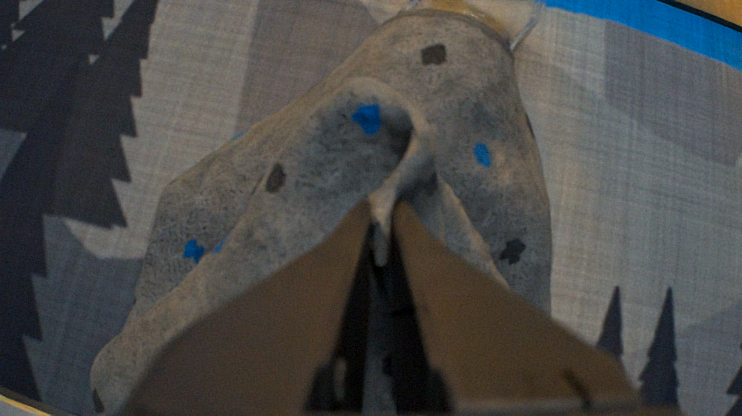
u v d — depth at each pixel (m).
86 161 0.211
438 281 0.085
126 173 0.210
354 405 0.095
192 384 0.057
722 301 0.211
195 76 0.223
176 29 0.229
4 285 0.195
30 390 0.185
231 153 0.190
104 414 0.167
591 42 0.240
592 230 0.216
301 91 0.224
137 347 0.164
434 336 0.069
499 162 0.179
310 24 0.233
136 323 0.171
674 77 0.239
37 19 0.227
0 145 0.210
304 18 0.234
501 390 0.057
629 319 0.207
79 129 0.214
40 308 0.194
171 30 0.229
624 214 0.219
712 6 0.248
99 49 0.225
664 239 0.217
